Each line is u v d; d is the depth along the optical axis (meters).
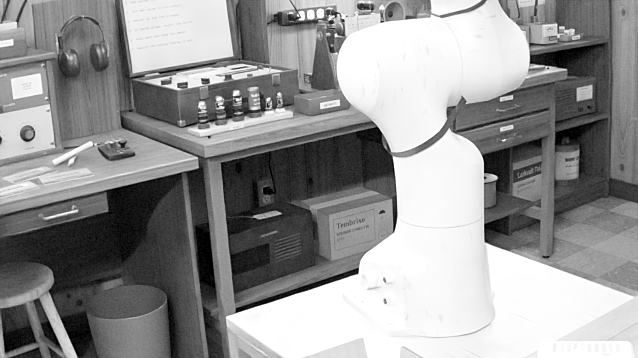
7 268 2.436
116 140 2.441
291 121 2.580
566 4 4.089
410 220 1.058
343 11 3.420
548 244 3.429
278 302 1.198
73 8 2.597
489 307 1.096
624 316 0.933
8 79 2.375
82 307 2.987
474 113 3.005
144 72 2.858
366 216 3.041
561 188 4.011
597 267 3.316
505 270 1.255
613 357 0.706
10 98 2.390
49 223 2.163
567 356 0.718
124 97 2.939
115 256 2.955
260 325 1.129
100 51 2.588
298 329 1.112
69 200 2.186
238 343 1.148
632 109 3.959
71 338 2.964
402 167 1.044
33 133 2.431
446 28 0.998
